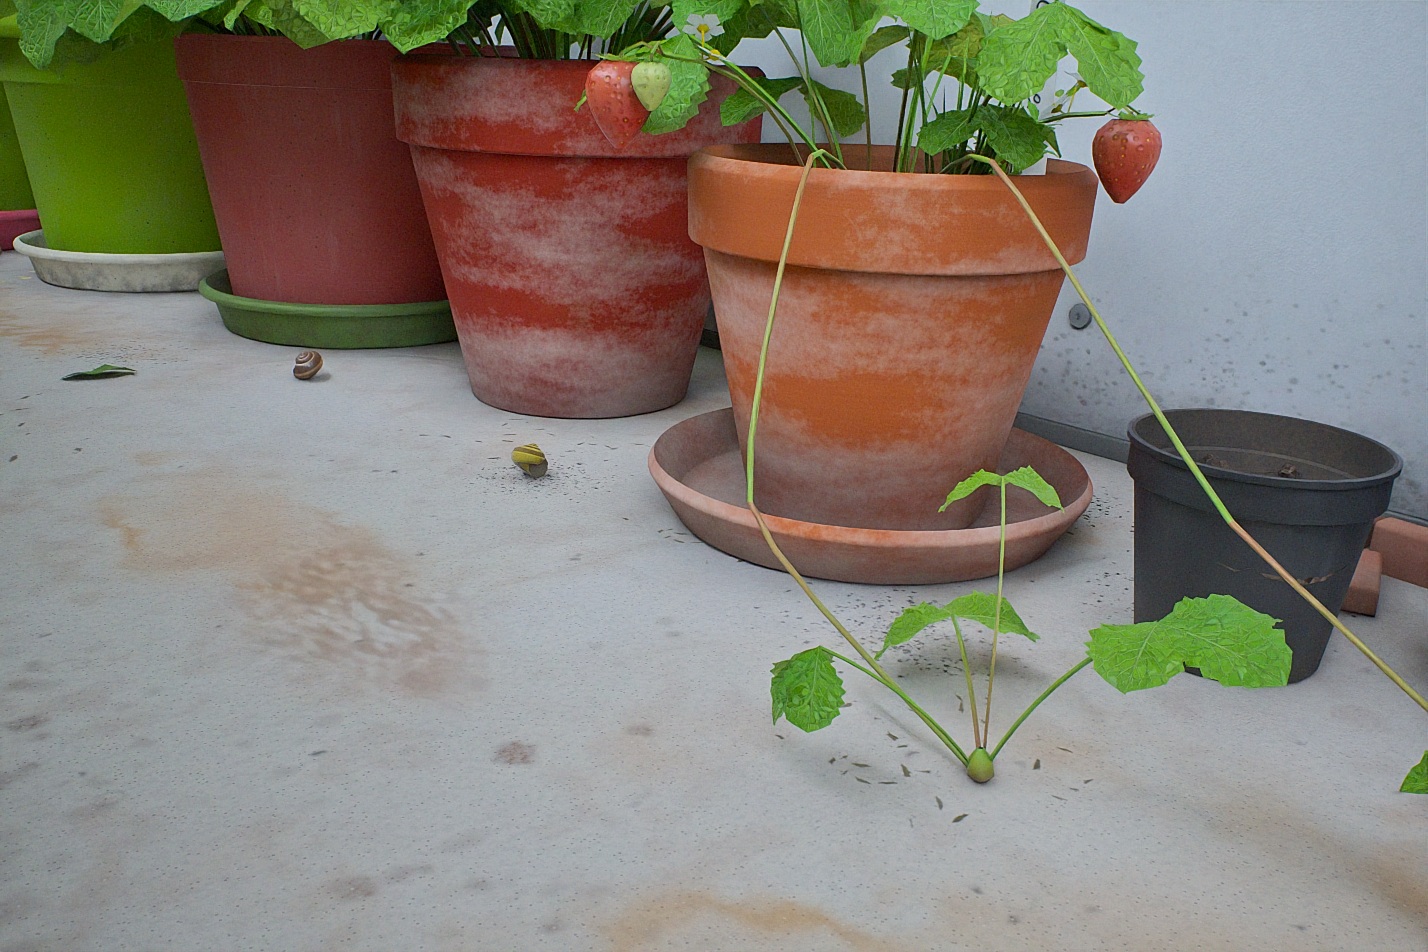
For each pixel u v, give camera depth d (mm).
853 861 339
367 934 304
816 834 350
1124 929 316
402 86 686
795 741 398
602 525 573
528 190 668
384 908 314
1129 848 349
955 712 419
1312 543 418
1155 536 447
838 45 572
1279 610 430
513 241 685
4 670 423
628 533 565
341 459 650
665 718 408
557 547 546
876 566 507
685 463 621
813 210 479
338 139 829
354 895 318
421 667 436
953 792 373
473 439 692
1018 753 395
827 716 351
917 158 621
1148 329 669
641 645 458
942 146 481
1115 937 313
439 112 665
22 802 351
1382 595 527
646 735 398
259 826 345
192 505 579
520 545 546
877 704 422
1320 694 441
